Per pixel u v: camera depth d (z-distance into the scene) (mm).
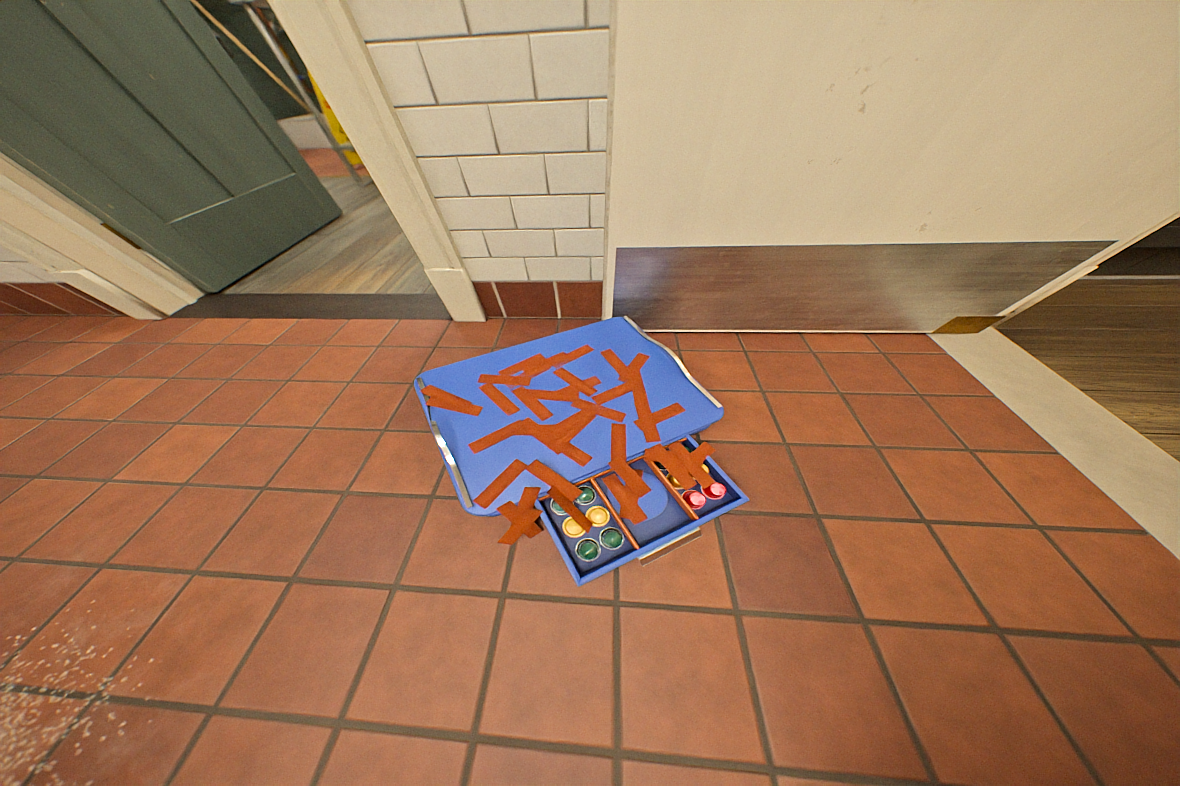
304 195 1423
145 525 541
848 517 506
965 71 381
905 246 588
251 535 521
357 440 646
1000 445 582
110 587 476
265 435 665
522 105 488
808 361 756
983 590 431
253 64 2921
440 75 462
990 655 386
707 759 339
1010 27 349
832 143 452
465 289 812
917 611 418
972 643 394
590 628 419
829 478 551
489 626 425
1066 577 438
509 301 870
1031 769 325
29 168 747
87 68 822
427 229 672
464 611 438
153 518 548
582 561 462
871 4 340
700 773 331
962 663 382
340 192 1966
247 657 413
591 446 531
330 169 2437
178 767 349
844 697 366
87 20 815
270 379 788
